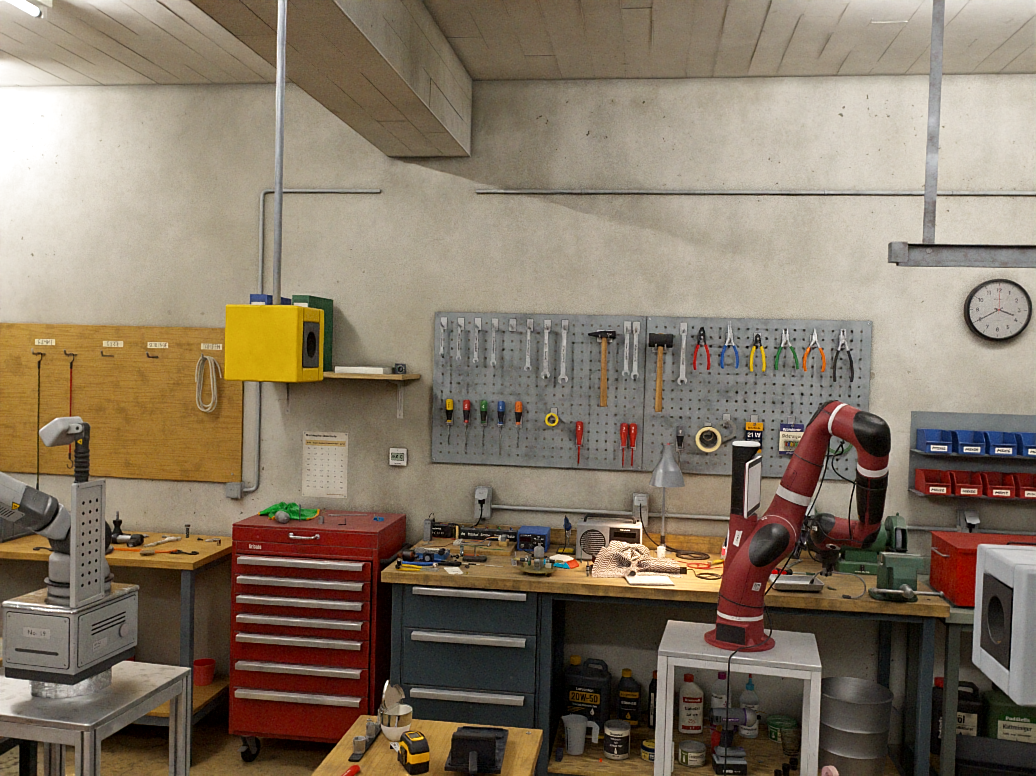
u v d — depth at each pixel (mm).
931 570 3624
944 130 3833
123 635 2434
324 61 2818
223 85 4251
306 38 2616
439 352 4100
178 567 3779
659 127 3990
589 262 4048
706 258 3980
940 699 3683
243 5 2378
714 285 3978
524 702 3468
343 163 4185
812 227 3916
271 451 4273
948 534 3585
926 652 3283
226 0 2347
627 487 4055
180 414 4313
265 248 4247
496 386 4107
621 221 4024
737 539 2828
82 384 4375
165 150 4299
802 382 3928
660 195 3998
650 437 4021
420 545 3899
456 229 4124
